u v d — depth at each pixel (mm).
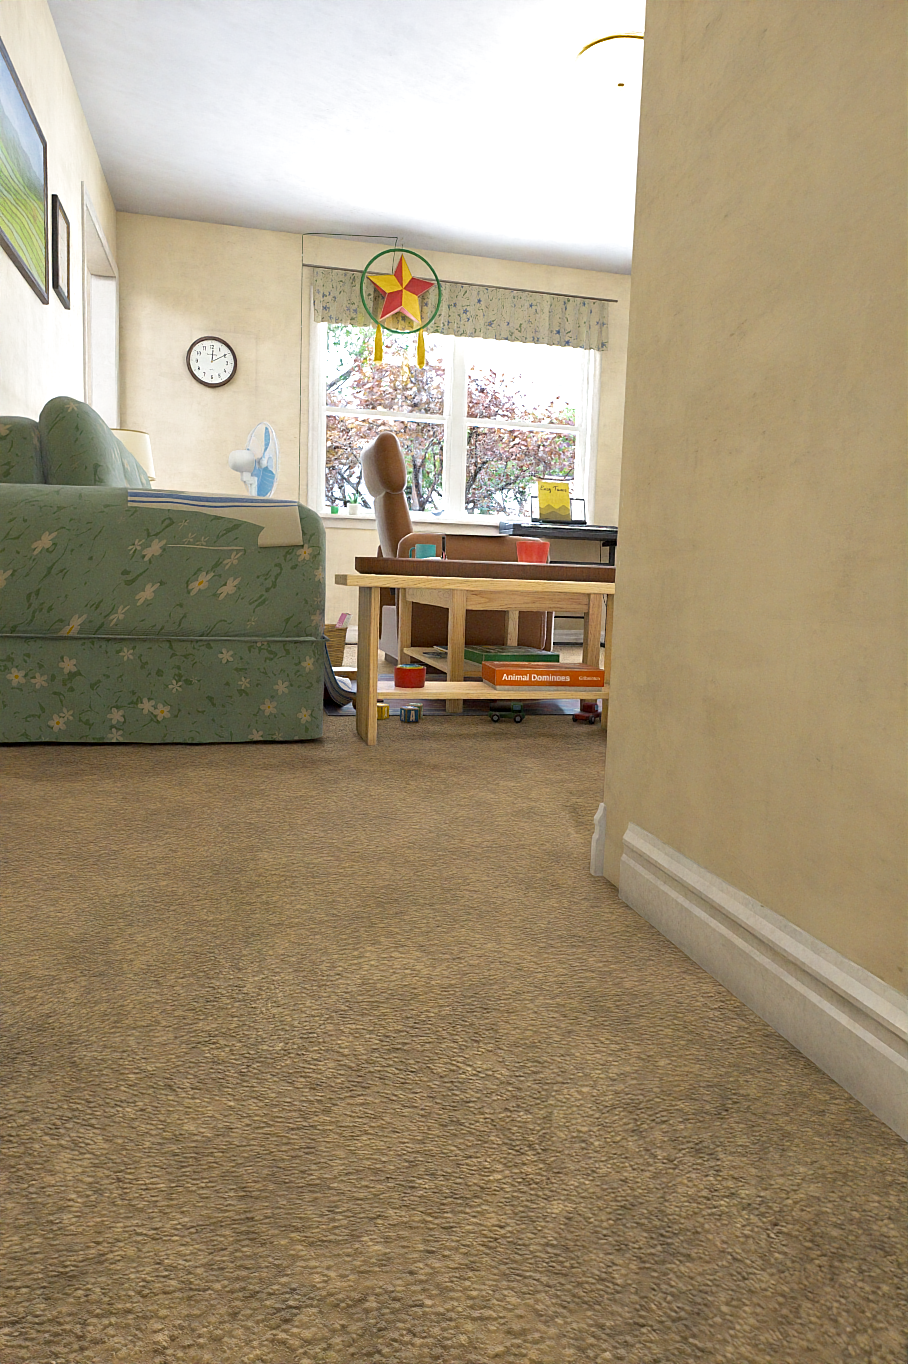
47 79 3300
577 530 5706
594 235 5318
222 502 2208
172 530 2156
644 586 1215
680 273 1122
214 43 3509
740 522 986
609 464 6103
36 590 2097
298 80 3752
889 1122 737
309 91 3835
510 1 3192
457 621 2837
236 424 5495
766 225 941
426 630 3972
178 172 4664
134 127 4202
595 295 5944
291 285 5479
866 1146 711
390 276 5428
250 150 4392
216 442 5479
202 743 2259
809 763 865
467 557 3980
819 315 854
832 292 836
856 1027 781
